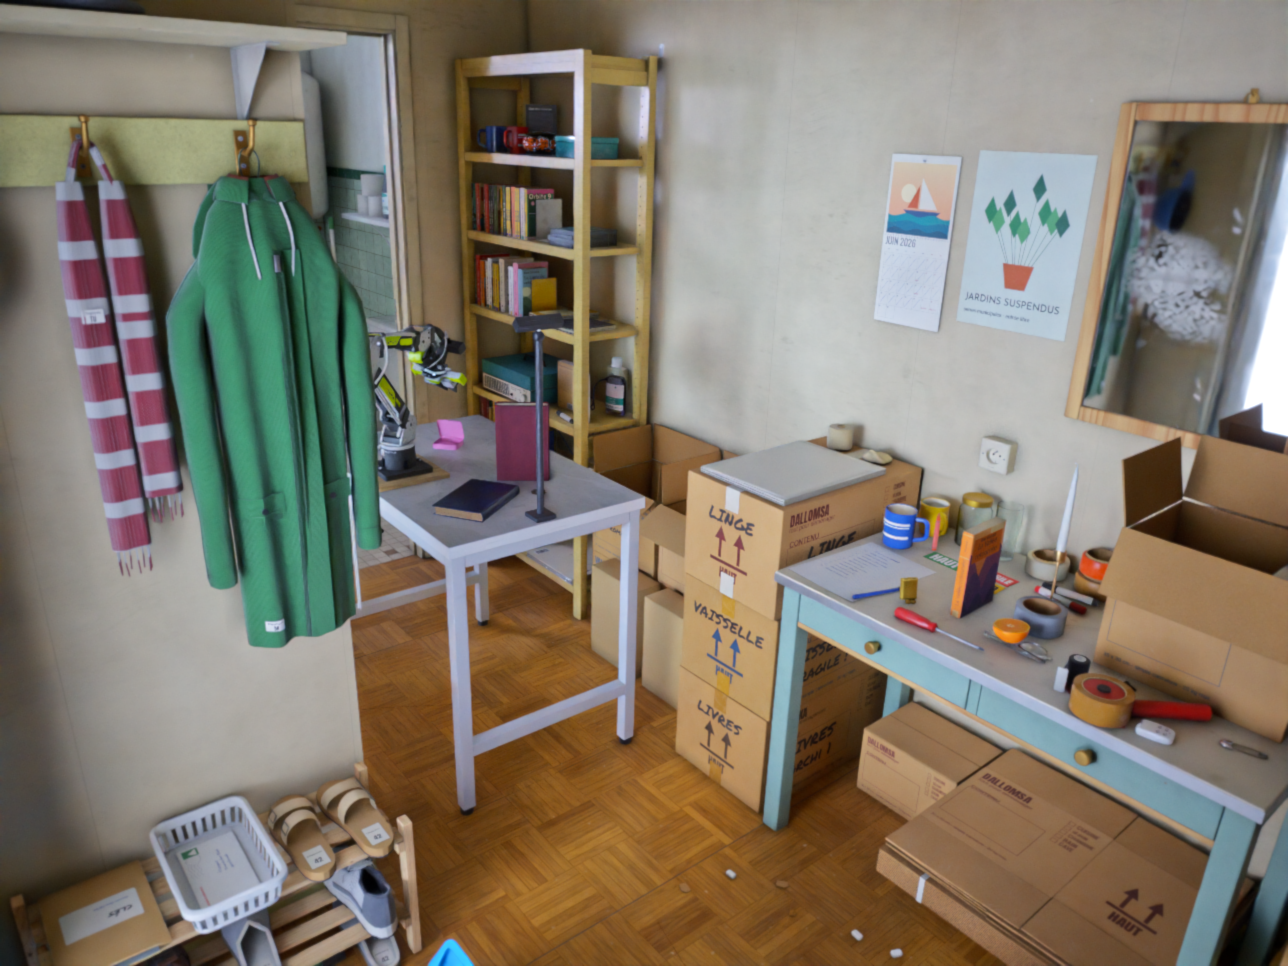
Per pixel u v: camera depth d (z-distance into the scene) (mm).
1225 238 1883
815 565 2287
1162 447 1879
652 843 2439
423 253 3608
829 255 2695
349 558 1898
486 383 3757
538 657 3285
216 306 1566
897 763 2539
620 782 2666
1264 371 1878
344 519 1857
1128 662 1840
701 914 2220
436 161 3533
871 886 2319
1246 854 1540
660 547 3110
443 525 2341
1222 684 1706
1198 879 2069
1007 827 2206
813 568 2271
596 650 3322
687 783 2670
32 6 1240
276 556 1769
